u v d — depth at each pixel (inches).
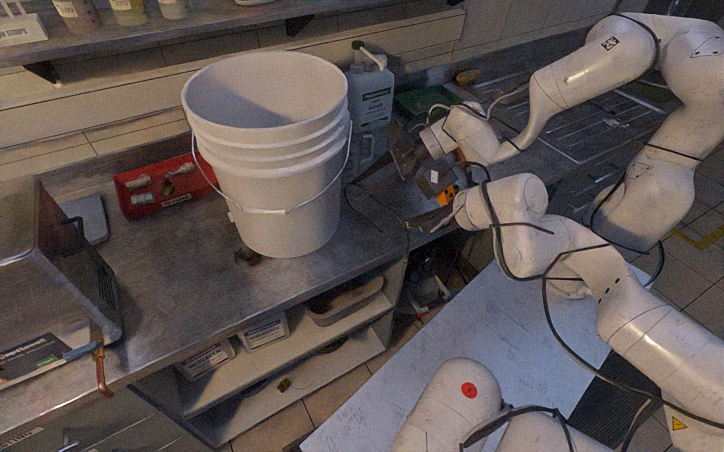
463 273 74.17
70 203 36.76
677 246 79.95
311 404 56.95
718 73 19.44
